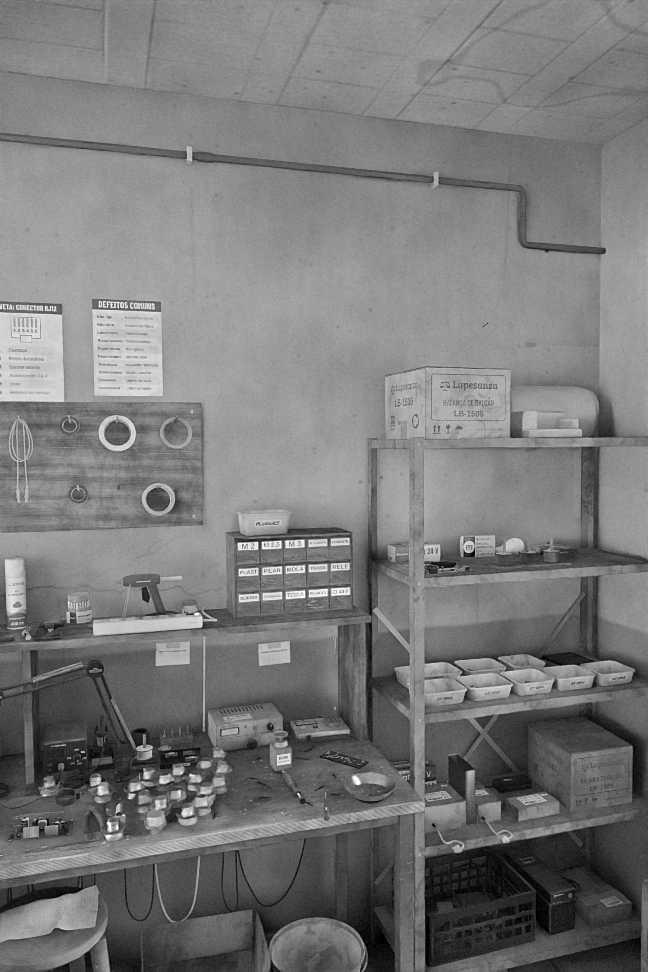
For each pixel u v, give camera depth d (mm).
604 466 2852
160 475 2400
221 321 2447
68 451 2316
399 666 2688
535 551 2709
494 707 2347
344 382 2578
